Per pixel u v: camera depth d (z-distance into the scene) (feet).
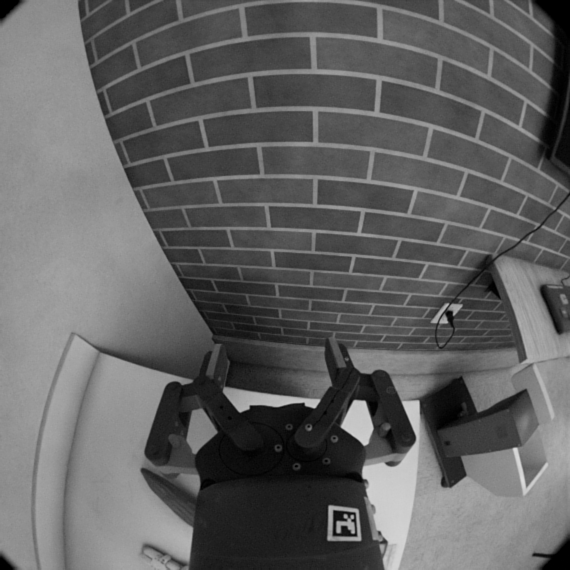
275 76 0.902
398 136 1.051
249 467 0.287
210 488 0.213
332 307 2.509
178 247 2.094
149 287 1.997
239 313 2.905
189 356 2.829
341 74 0.840
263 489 0.191
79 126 0.886
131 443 0.963
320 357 3.476
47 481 0.566
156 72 0.854
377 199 1.426
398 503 0.707
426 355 3.054
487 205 1.192
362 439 0.953
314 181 1.412
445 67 0.616
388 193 1.371
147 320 1.985
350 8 0.503
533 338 1.000
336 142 1.174
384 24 0.535
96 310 1.359
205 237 1.950
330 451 0.306
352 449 0.303
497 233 1.333
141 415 1.070
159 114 1.095
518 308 1.166
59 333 1.018
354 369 0.469
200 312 3.057
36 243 0.817
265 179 1.451
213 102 1.045
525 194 0.977
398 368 3.562
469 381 3.483
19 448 0.502
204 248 2.062
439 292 2.037
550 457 1.611
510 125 0.683
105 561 0.392
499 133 0.767
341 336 3.017
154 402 1.121
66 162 0.896
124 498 0.745
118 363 1.266
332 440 0.320
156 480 0.756
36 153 0.653
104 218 1.352
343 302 2.409
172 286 2.393
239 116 1.115
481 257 1.569
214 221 1.796
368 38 0.632
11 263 0.656
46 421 0.751
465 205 1.262
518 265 1.405
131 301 1.754
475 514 1.736
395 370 3.650
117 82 0.859
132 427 1.023
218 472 0.276
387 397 0.387
